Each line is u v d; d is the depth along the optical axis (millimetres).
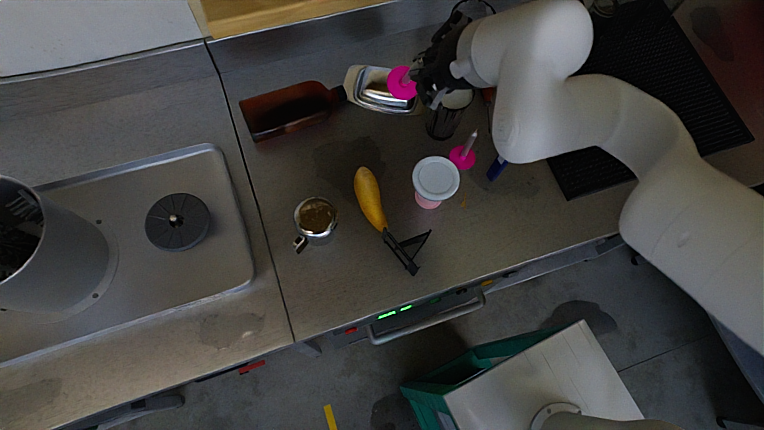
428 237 911
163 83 965
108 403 774
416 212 927
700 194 329
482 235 921
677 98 1054
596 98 451
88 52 848
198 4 836
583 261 1875
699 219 323
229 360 810
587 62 1074
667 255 341
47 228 675
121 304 821
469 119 1008
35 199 689
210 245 867
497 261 906
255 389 1627
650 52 1089
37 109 917
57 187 876
